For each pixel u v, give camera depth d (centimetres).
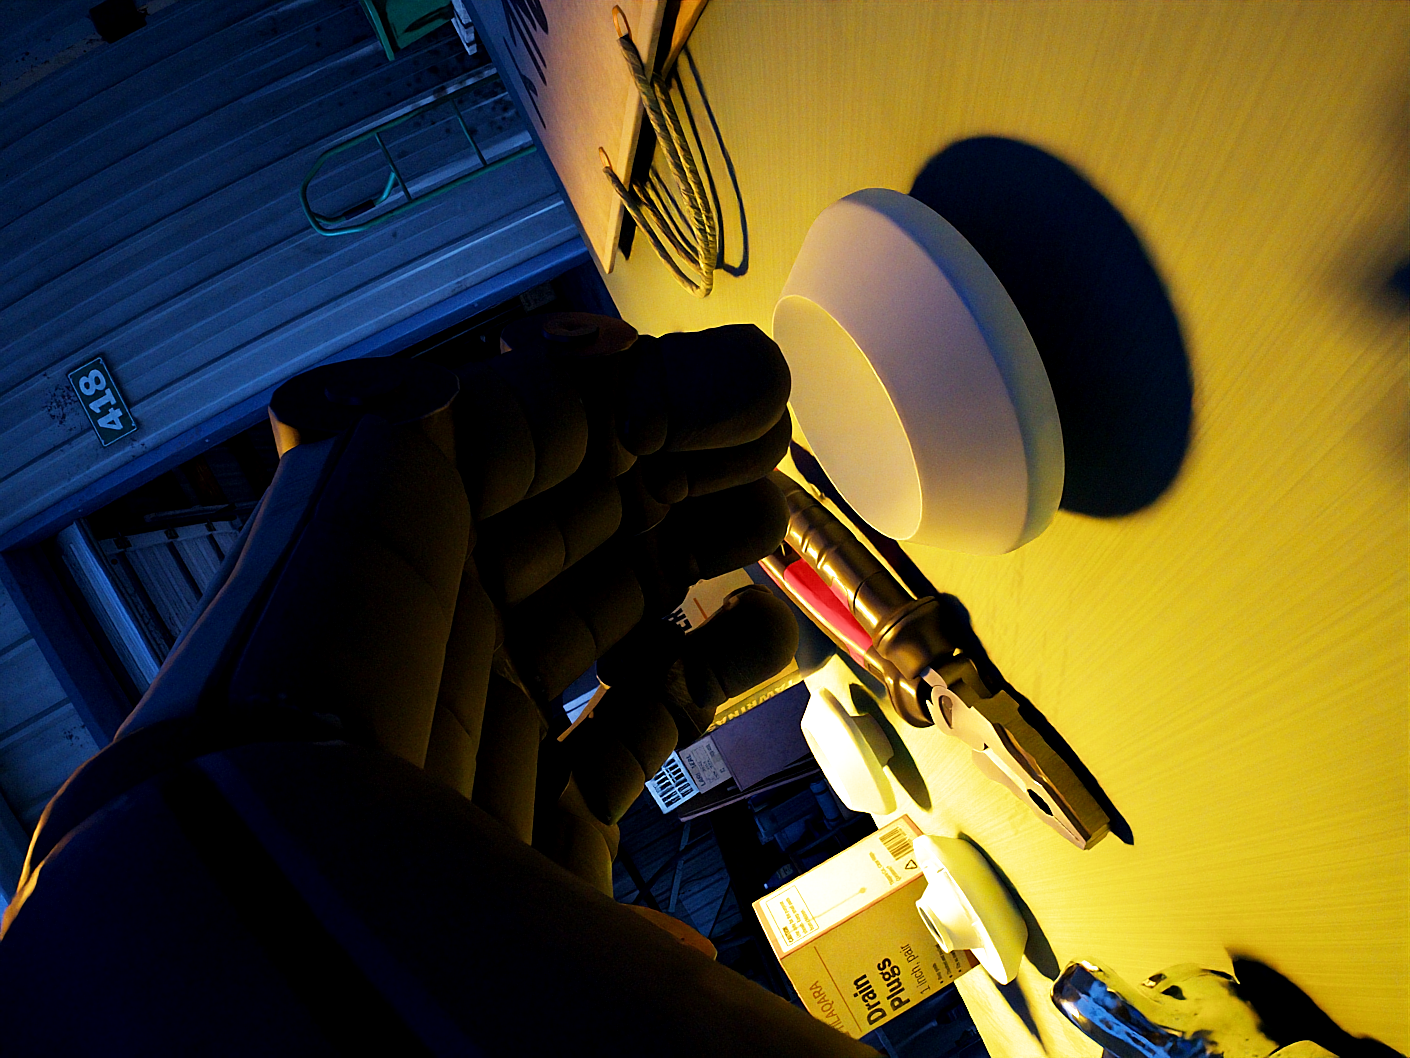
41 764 308.7
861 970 45.0
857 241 13.6
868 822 591.3
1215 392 11.3
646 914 11.1
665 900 1368.1
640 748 10.9
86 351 297.7
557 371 6.7
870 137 16.4
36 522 298.7
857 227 13.7
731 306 31.3
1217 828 16.7
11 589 298.6
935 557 24.6
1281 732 13.3
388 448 5.1
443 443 5.8
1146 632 15.9
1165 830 19.0
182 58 295.2
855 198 14.2
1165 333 11.7
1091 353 13.5
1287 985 16.5
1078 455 15.3
